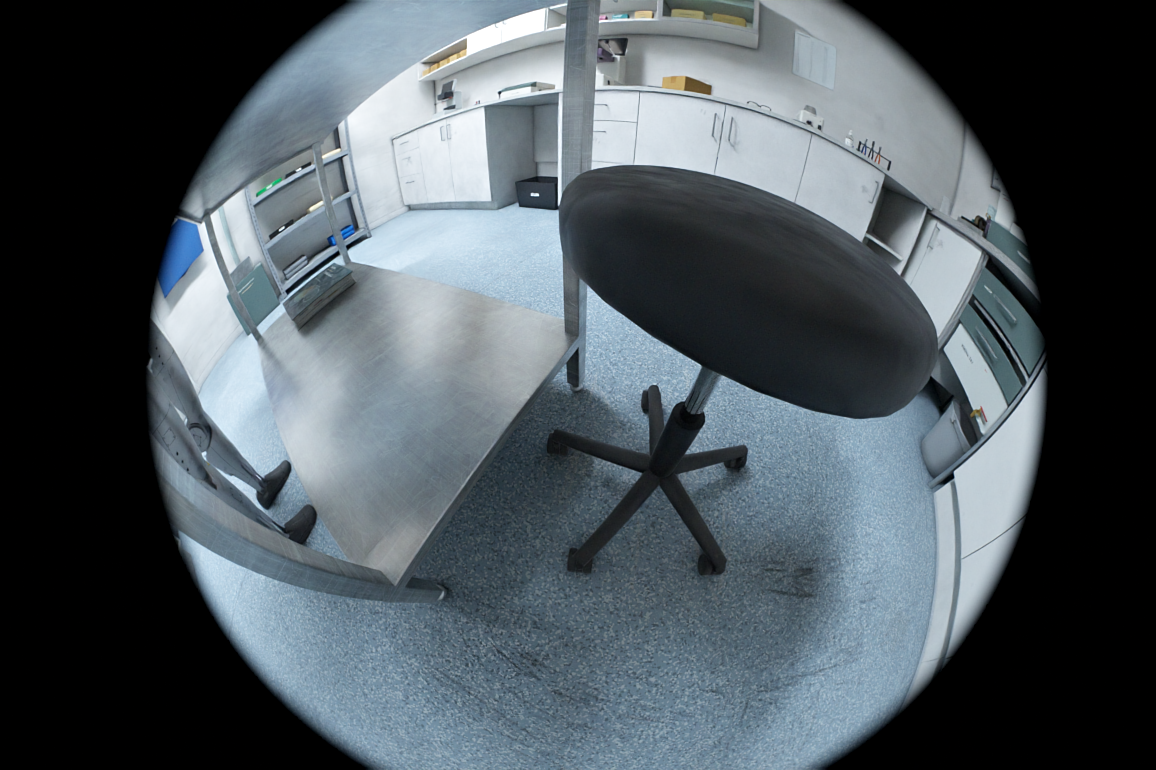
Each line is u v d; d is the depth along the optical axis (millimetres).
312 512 412
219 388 581
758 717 190
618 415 705
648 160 1219
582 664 329
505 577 438
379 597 218
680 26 661
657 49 951
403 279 772
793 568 433
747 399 755
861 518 481
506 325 609
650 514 542
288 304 618
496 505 536
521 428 667
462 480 373
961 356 427
